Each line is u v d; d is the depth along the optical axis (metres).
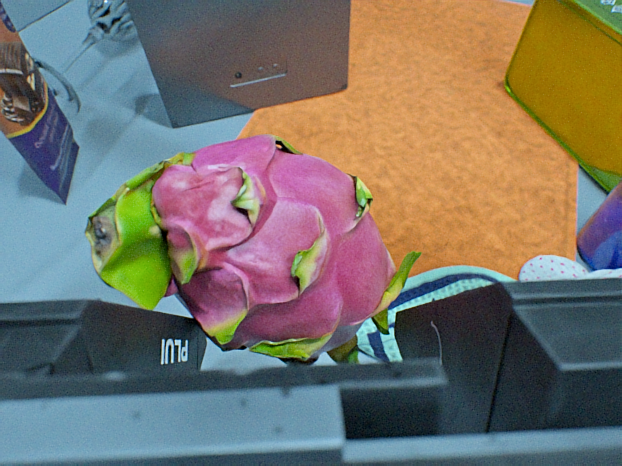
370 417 0.056
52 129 0.377
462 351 0.096
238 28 0.405
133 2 0.361
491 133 0.465
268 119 0.472
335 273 0.133
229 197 0.114
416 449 0.052
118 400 0.052
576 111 0.425
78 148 0.445
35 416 0.050
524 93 0.480
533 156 0.446
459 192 0.416
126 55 0.542
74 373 0.069
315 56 0.452
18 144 0.349
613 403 0.064
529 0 0.635
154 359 0.106
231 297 0.121
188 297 0.125
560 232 0.391
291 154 0.140
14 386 0.055
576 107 0.424
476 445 0.052
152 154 0.445
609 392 0.063
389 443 0.053
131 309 0.093
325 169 0.143
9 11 0.551
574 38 0.402
